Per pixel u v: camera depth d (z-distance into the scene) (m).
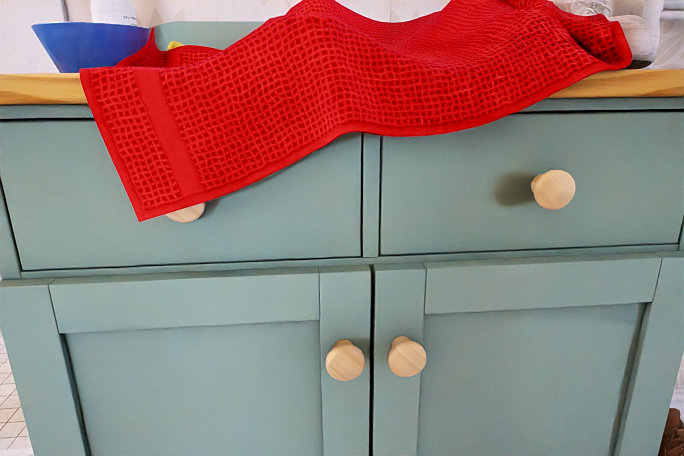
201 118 0.372
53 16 0.646
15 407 1.139
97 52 0.464
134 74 0.364
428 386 0.491
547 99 0.421
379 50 0.385
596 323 0.487
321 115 0.379
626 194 0.457
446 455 0.522
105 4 0.564
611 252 0.475
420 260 0.458
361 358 0.430
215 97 0.370
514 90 0.391
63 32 0.447
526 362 0.493
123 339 0.441
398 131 0.380
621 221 0.466
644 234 0.473
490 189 0.442
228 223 0.428
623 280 0.464
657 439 0.534
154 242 0.427
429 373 0.486
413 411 0.489
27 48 0.655
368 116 0.372
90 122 0.390
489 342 0.481
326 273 0.431
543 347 0.489
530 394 0.507
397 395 0.481
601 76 0.403
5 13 0.639
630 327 0.492
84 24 0.445
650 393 0.512
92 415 0.463
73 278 0.423
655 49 0.448
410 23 0.629
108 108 0.365
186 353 0.452
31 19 0.645
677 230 0.475
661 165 0.451
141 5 0.664
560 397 0.512
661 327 0.486
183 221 0.395
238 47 0.374
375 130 0.371
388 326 0.455
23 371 0.432
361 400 0.478
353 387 0.473
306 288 0.434
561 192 0.416
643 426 0.526
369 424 0.513
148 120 0.369
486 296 0.455
